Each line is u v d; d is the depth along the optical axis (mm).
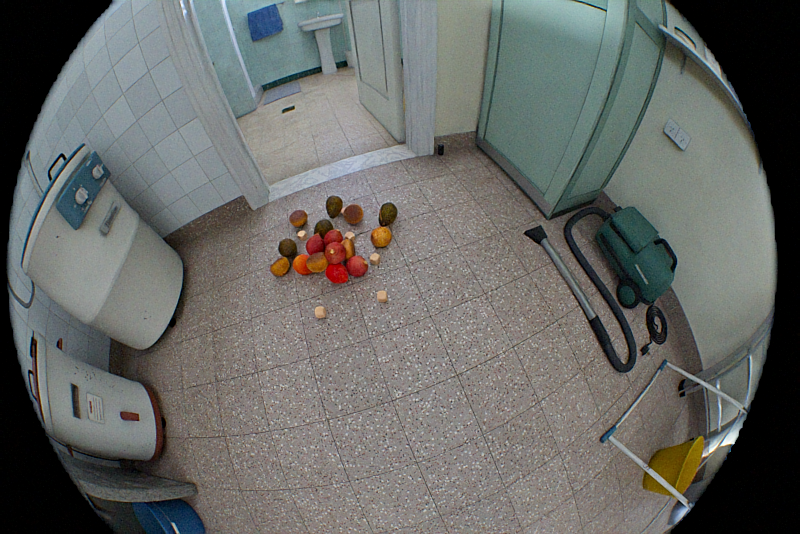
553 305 710
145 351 678
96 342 486
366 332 718
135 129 447
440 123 1035
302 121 1556
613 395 507
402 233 905
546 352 632
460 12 558
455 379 626
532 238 847
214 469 461
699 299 402
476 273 797
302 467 503
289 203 1047
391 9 601
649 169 557
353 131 1366
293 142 1375
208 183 835
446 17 576
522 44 548
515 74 676
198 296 818
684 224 449
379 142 1265
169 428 513
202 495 388
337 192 1055
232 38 1234
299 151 1297
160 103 449
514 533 330
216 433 536
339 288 803
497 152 1025
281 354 690
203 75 474
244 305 787
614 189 796
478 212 940
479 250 844
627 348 579
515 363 629
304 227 958
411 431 558
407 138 1165
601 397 516
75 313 281
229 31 1116
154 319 616
